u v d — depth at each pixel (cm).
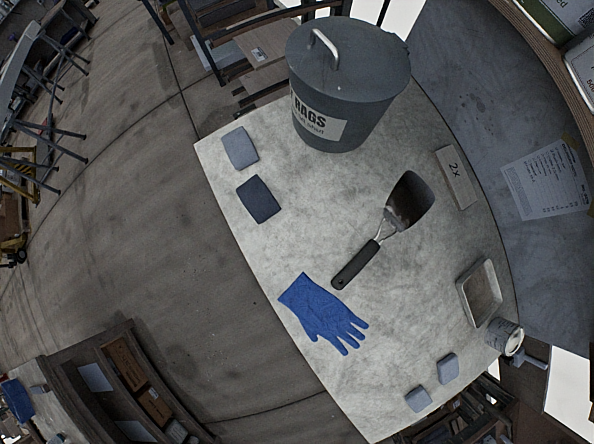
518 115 25.4
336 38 24.8
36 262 127.3
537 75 16.7
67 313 123.1
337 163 45.3
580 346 15.4
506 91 25.3
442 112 45.8
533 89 19.1
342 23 25.4
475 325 38.1
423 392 37.6
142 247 130.5
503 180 36.8
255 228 44.0
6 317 114.3
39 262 127.5
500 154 34.7
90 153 138.2
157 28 152.4
